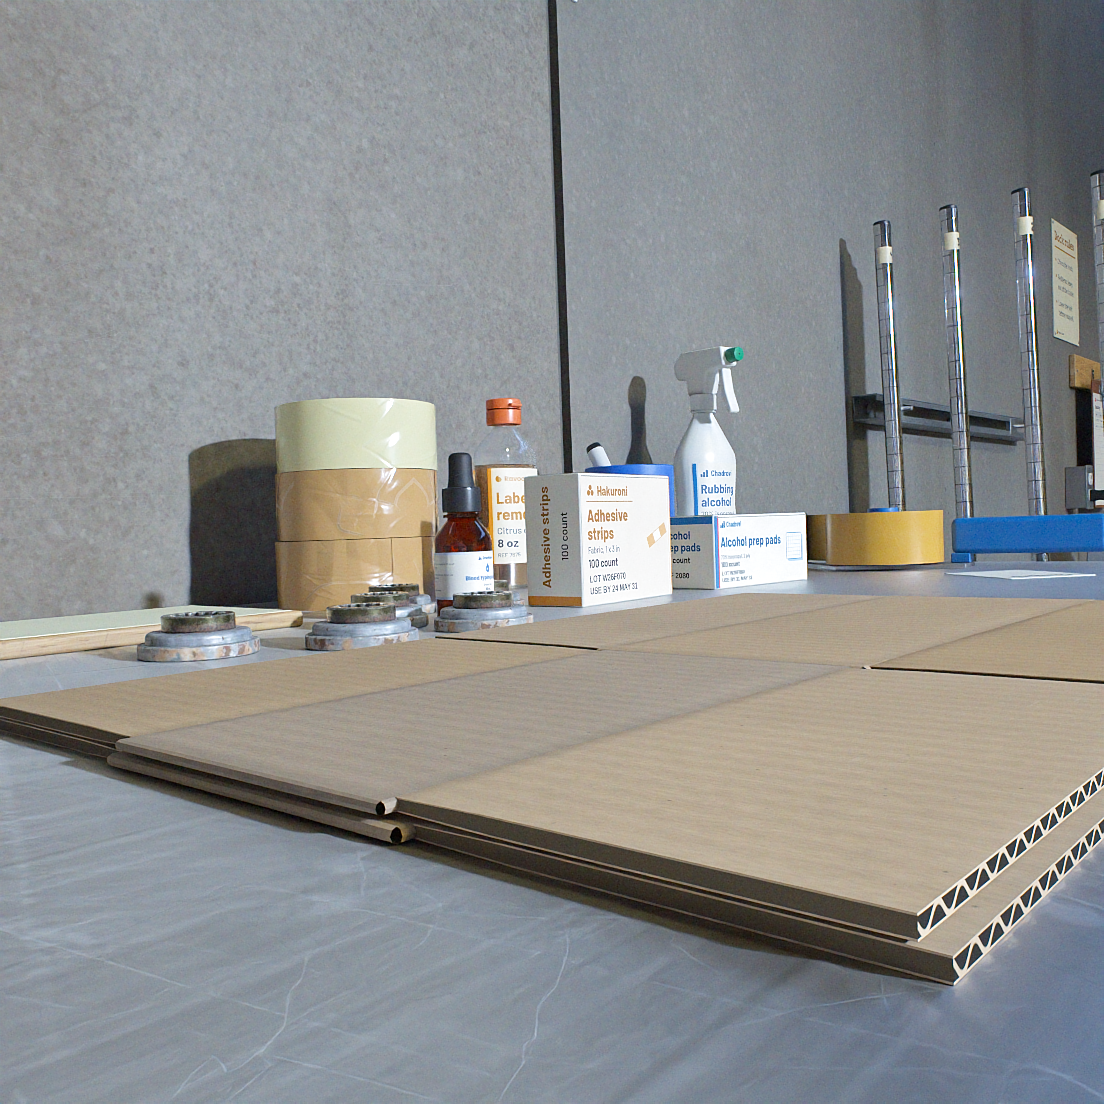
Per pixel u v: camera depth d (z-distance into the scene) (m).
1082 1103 0.090
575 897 0.144
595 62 1.143
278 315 0.831
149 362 0.748
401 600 0.554
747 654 0.341
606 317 1.153
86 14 0.716
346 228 0.883
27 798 0.211
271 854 0.169
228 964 0.126
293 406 0.705
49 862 0.169
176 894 0.151
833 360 1.575
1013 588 0.680
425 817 0.171
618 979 0.118
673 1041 0.103
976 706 0.236
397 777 0.188
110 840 0.180
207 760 0.210
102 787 0.219
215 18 0.791
